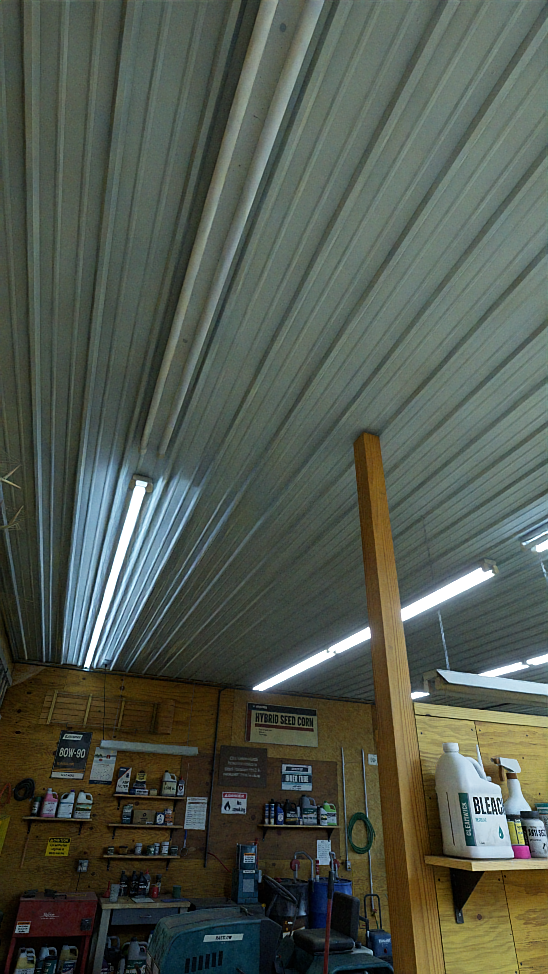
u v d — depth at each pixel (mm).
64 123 1275
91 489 2795
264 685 6763
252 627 4812
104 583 3765
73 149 1327
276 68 1130
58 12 1086
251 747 6834
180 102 1227
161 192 1416
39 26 1107
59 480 2733
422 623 4610
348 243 1531
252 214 1465
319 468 2552
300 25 1031
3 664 4757
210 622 4782
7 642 5293
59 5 1076
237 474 2624
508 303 1692
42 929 4633
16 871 5211
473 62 1141
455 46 1117
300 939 3884
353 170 1353
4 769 5644
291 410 2180
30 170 1358
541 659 5241
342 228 1492
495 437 2297
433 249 1538
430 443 2354
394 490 2710
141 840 5792
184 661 6130
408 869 1332
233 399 2143
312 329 1815
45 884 5247
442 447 2377
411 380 2010
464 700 7759
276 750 6954
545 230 1472
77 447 2471
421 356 1906
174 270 1615
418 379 2008
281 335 1821
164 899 5252
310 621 4613
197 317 1733
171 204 1447
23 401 2194
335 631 4888
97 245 1560
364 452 2204
